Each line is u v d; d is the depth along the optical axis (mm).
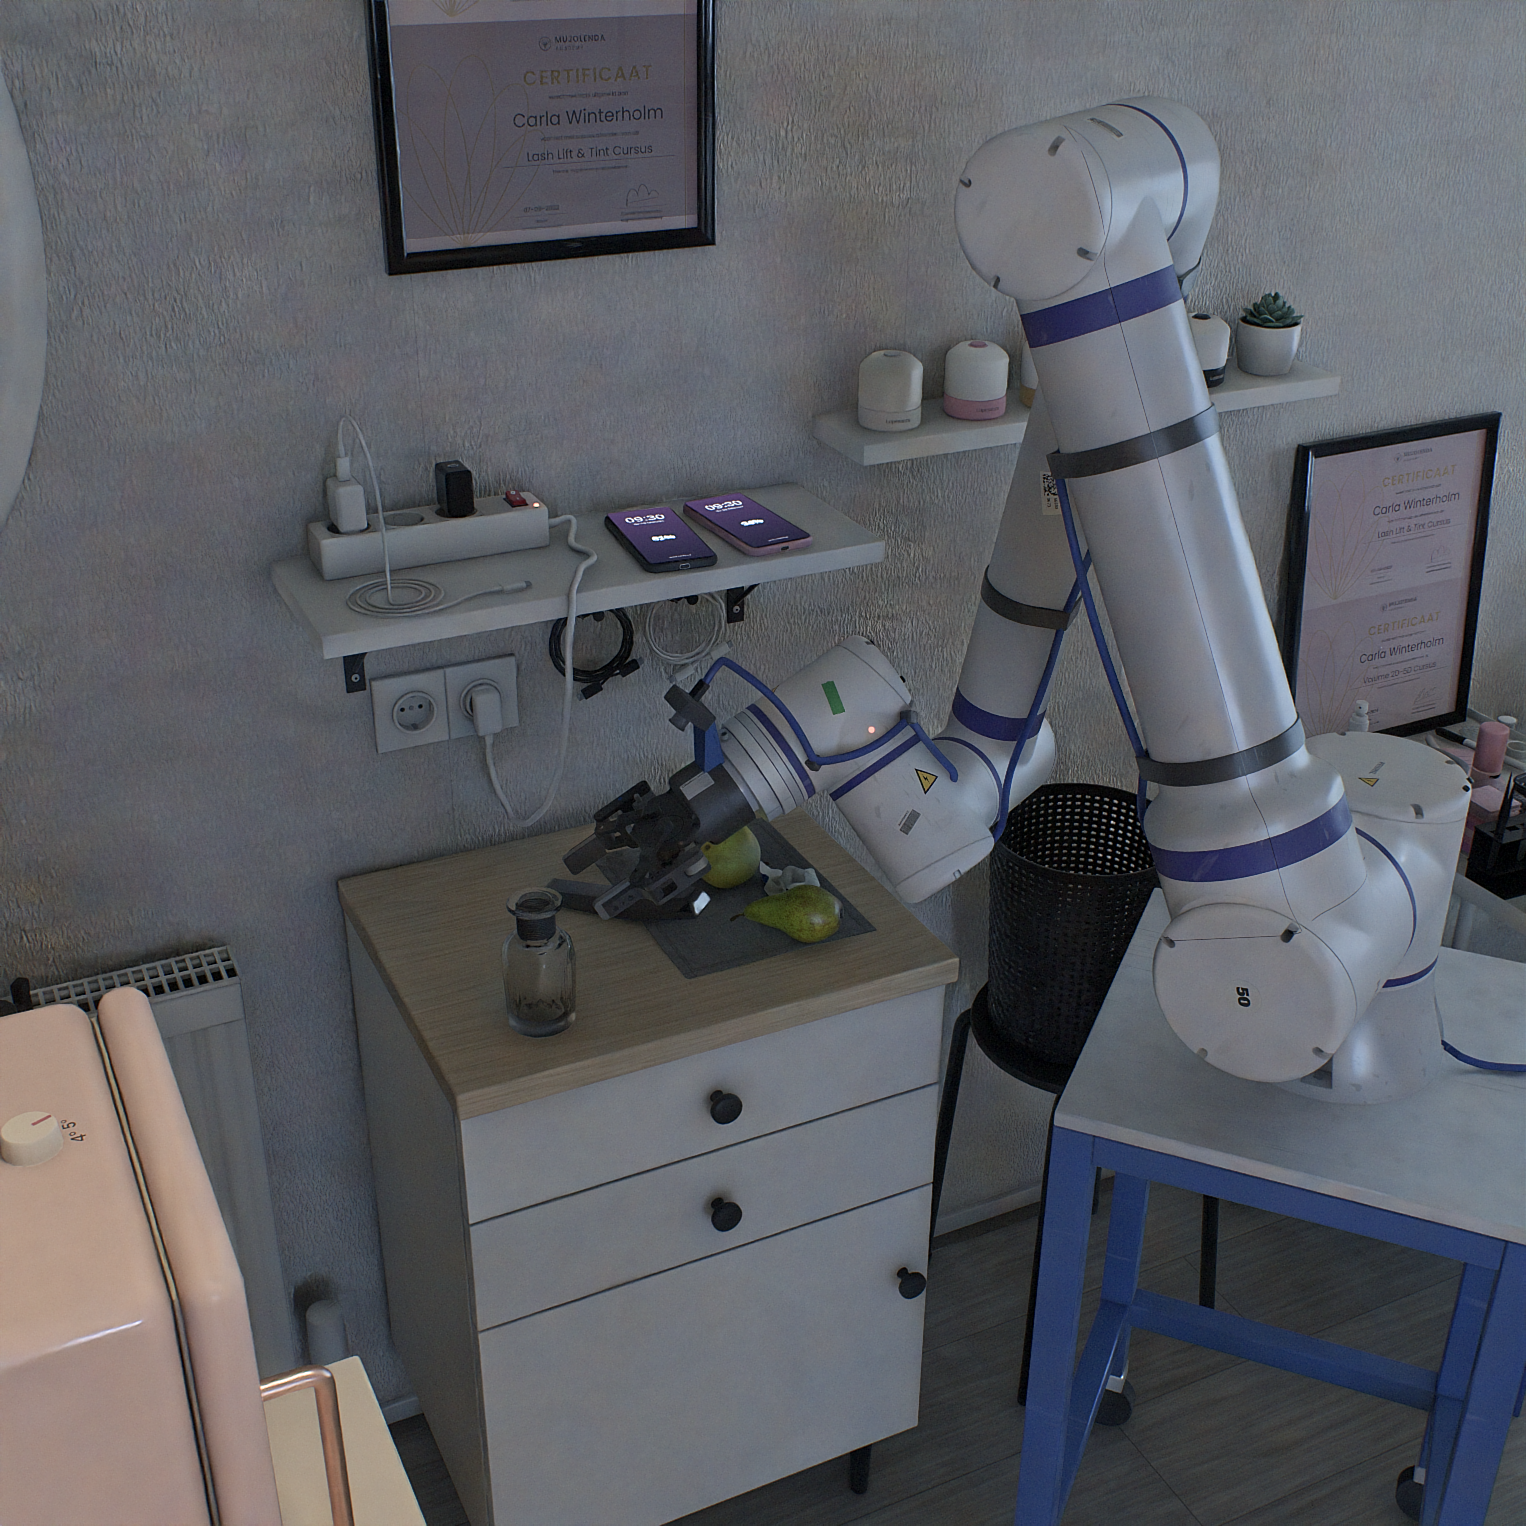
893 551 2085
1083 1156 1644
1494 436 2409
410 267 1695
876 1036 1819
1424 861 1548
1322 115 2095
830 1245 1915
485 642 1906
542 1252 1743
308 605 1671
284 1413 1132
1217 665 1390
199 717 1803
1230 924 1424
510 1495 1860
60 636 1710
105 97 1540
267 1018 1978
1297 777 1421
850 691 1645
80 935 1843
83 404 1634
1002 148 1304
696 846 1620
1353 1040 1632
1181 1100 1650
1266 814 1401
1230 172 2072
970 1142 2556
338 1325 2097
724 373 1898
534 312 1782
